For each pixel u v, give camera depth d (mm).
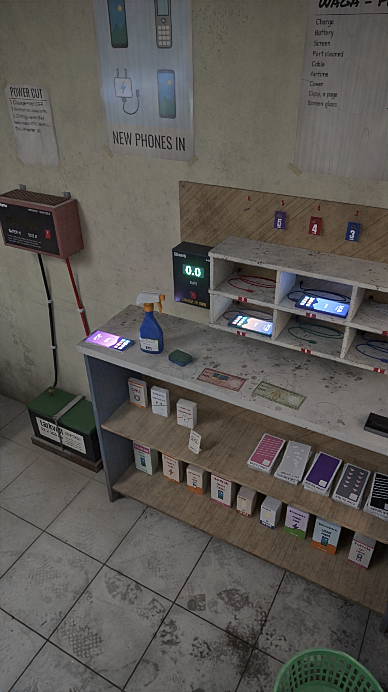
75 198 1822
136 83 1469
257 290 1510
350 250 1397
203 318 1813
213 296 1531
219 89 1360
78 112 1624
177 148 1511
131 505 2201
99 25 1434
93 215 1821
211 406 2018
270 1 1192
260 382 1513
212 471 1749
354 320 1350
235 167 1453
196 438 1792
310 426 1374
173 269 1649
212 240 1607
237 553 1994
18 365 2619
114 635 1735
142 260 1815
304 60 1219
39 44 1566
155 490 2145
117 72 1481
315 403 1432
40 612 1807
